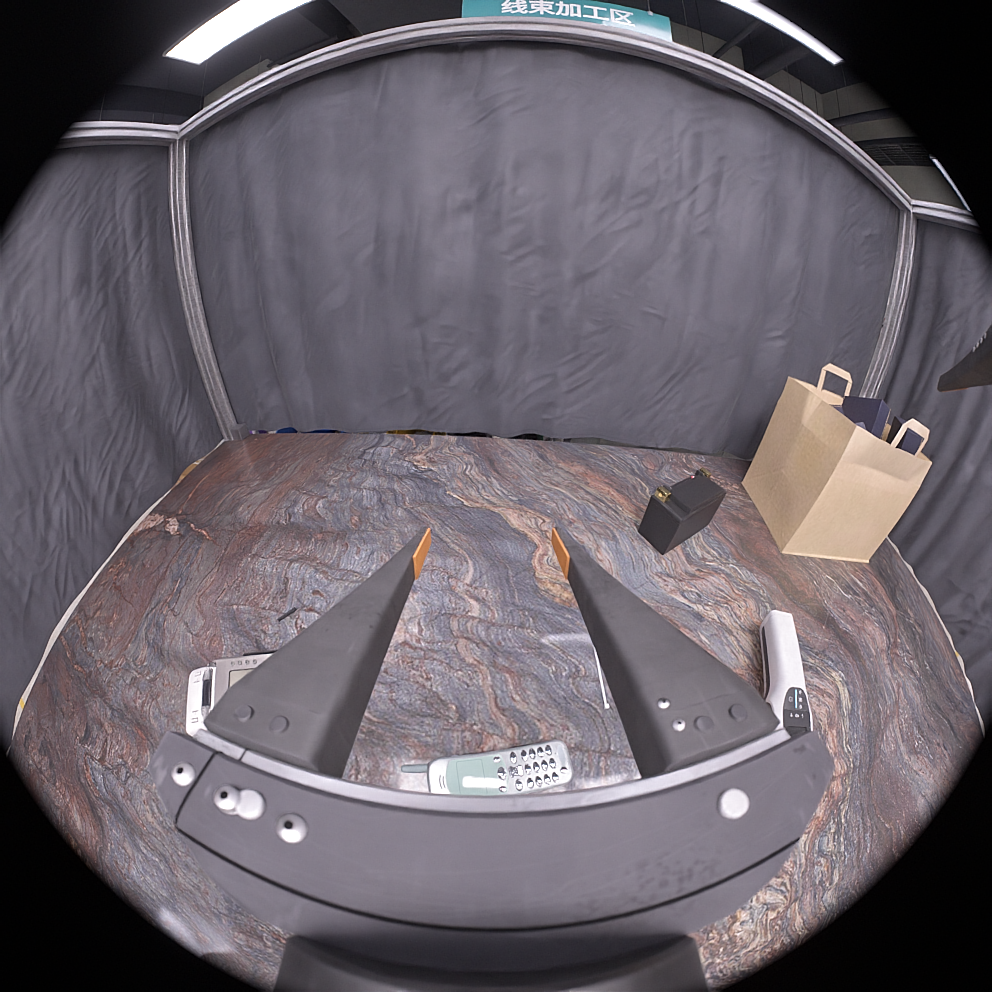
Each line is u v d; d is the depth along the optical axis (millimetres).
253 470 618
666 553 454
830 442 330
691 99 231
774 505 477
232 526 476
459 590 407
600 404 689
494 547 468
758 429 639
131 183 187
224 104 189
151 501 501
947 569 218
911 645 208
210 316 566
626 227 445
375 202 438
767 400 590
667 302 514
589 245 477
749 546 456
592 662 325
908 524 366
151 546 410
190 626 310
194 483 575
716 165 318
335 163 375
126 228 245
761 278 431
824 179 230
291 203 417
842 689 219
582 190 407
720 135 270
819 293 405
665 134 300
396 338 617
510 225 456
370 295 559
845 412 410
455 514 523
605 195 413
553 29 157
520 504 546
